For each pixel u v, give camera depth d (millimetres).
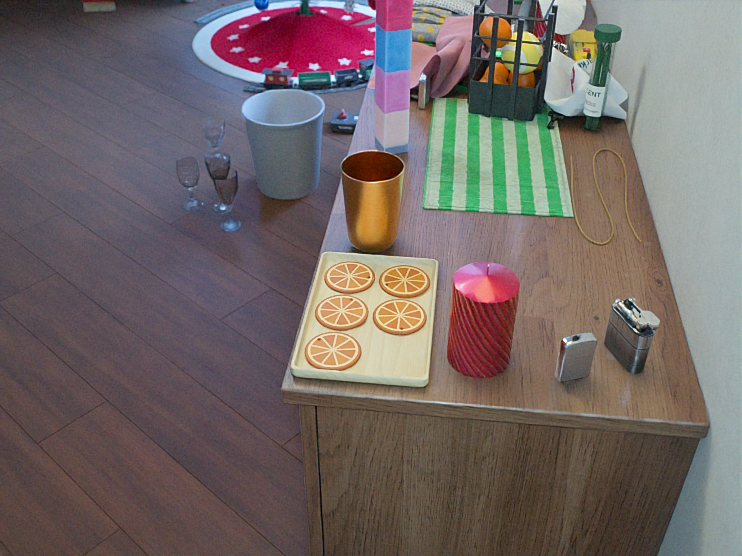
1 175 2789
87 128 3063
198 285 2308
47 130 3051
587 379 877
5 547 1629
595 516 949
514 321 859
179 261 2398
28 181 2757
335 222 1116
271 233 2513
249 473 1782
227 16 3986
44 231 2520
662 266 1039
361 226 1022
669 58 1105
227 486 1754
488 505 959
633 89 1324
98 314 2206
